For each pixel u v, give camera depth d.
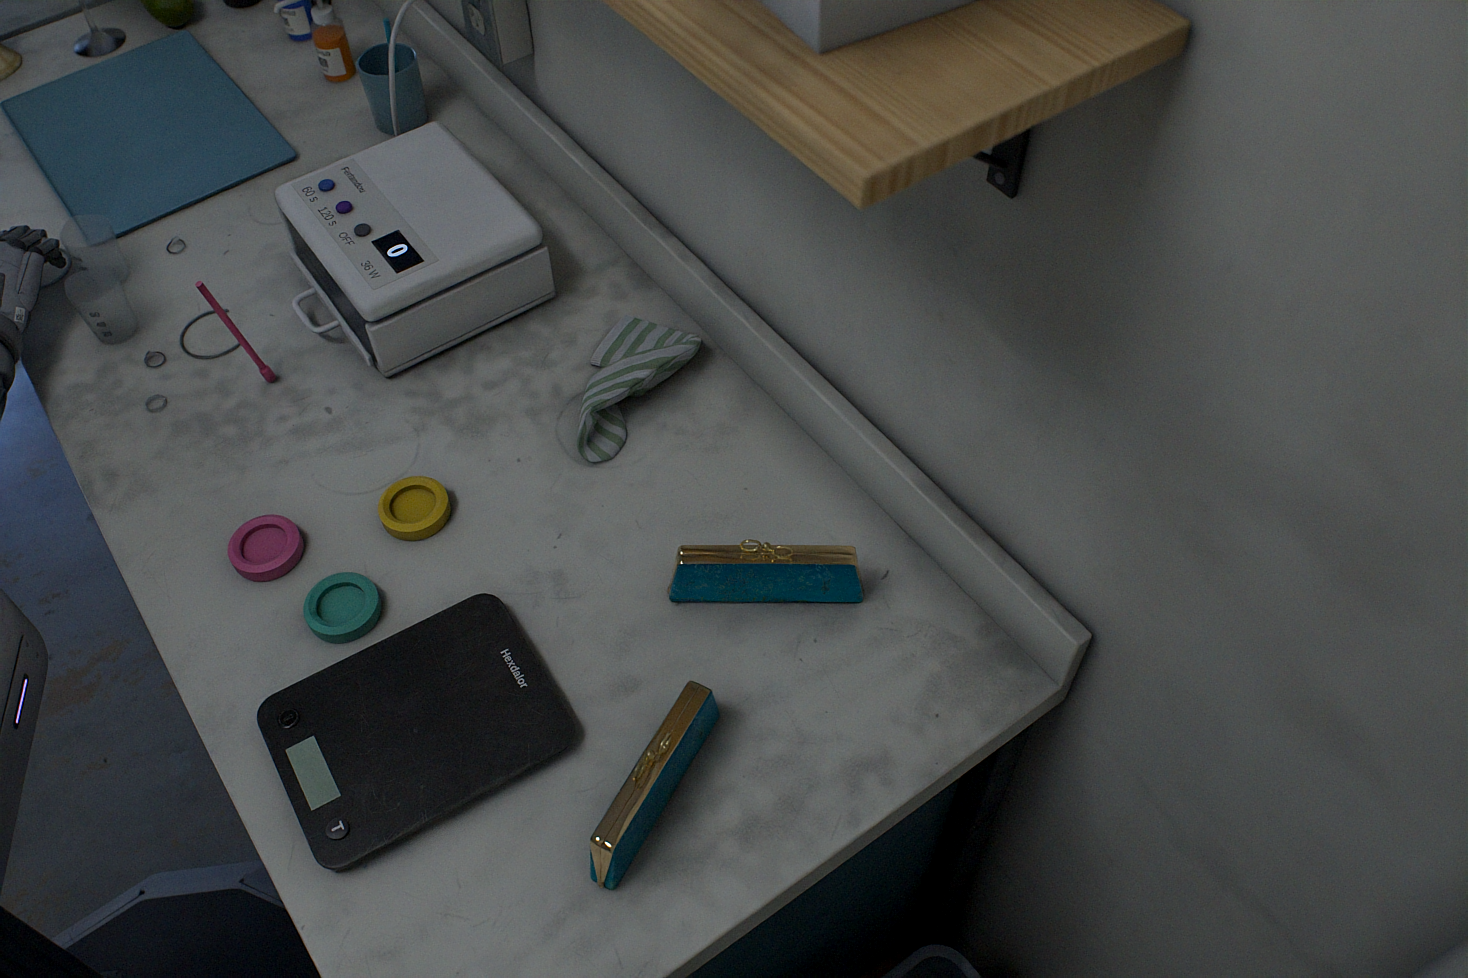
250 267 1.328
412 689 0.989
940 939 1.539
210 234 1.363
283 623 1.050
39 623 2.106
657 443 1.169
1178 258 0.696
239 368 1.235
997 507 0.992
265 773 0.964
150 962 1.504
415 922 0.891
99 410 1.203
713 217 1.164
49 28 1.635
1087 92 0.590
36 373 1.235
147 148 1.457
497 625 1.026
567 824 0.937
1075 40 0.594
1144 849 1.059
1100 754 1.044
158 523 1.116
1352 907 0.849
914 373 0.998
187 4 1.600
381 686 0.991
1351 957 0.878
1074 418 0.850
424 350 1.221
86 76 1.554
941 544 1.054
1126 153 0.690
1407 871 0.782
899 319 0.978
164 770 1.935
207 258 1.338
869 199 0.541
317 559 1.090
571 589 1.068
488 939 0.883
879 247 0.951
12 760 0.893
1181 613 0.855
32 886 1.818
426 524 1.091
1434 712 0.697
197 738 1.970
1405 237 0.568
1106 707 0.999
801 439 1.170
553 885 0.908
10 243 1.220
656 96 1.140
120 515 1.122
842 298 1.036
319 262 1.304
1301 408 0.673
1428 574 0.653
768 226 1.083
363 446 1.170
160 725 1.984
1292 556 0.735
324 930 0.888
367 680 0.995
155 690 2.024
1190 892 1.028
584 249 1.339
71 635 2.090
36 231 1.258
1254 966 0.998
